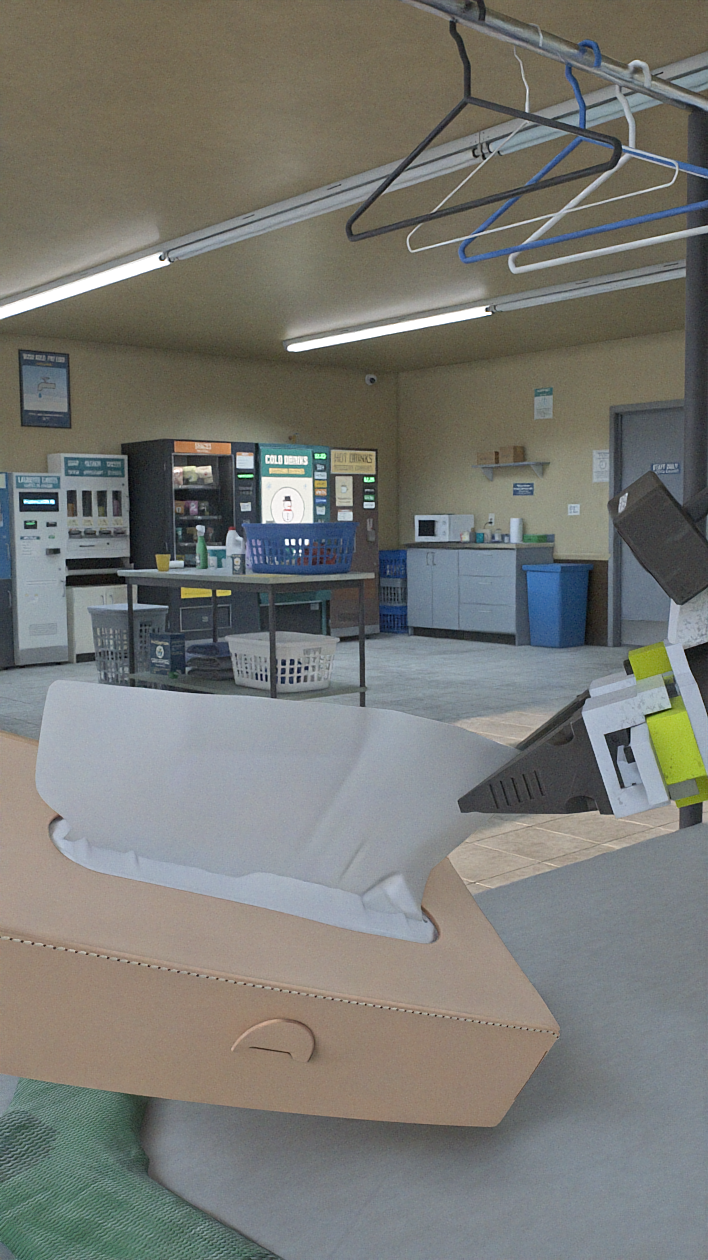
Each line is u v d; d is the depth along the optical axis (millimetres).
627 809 419
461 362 11499
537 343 10319
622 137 4774
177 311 8561
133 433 10235
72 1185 451
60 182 5308
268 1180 484
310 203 5537
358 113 4457
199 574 6289
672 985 681
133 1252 413
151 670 6988
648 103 4155
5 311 8028
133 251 6665
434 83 4160
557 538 10767
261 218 5799
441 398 11772
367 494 11121
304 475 10511
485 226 1532
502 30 1297
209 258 6863
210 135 4689
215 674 6638
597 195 5624
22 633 9282
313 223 6088
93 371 9951
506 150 4662
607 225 1387
